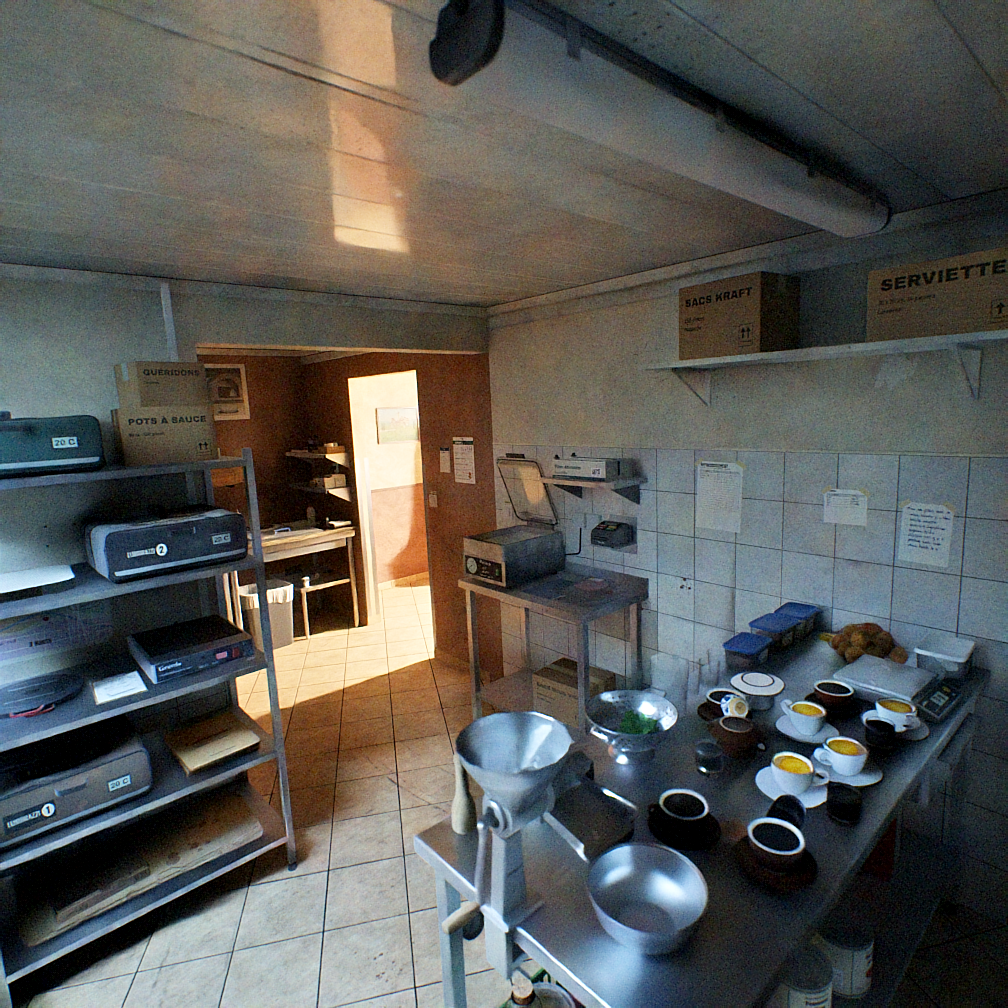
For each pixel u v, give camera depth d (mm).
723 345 2200
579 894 1175
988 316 1660
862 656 2012
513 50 839
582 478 2929
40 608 1867
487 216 1865
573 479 2971
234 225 1843
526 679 3573
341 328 3028
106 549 1997
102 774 2041
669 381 2779
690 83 1122
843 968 1622
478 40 822
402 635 5049
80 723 1962
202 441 2238
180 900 2369
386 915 2255
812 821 1346
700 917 1011
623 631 3180
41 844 1933
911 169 1627
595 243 2241
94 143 1267
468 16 830
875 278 1854
